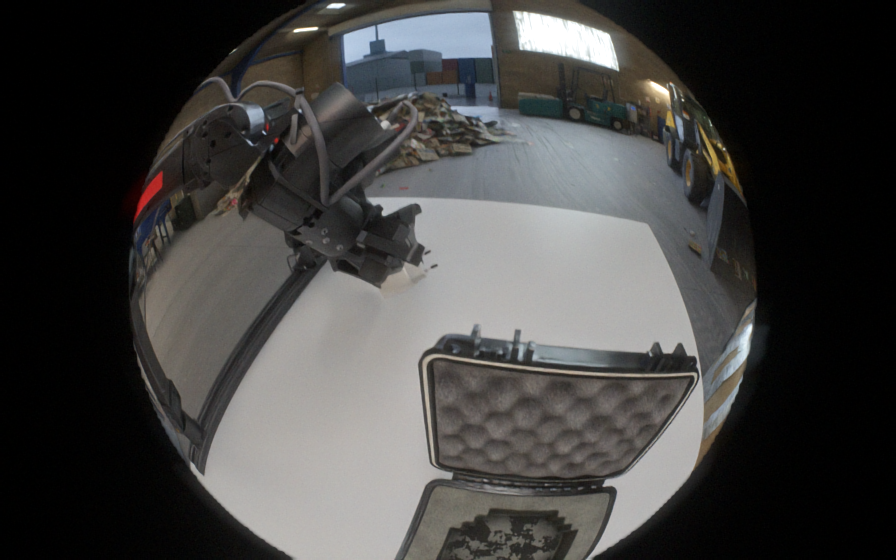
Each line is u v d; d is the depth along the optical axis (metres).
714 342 1.309
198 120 0.108
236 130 0.131
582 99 8.034
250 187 0.196
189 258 2.934
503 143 4.899
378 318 0.579
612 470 0.230
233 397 0.428
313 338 0.547
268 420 0.400
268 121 0.442
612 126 7.266
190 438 0.266
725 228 1.907
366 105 5.691
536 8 5.569
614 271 0.630
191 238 3.516
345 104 0.163
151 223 2.757
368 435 0.393
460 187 3.334
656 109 6.814
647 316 0.512
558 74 7.669
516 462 0.251
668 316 0.500
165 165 0.107
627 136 6.763
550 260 0.678
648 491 0.228
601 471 0.230
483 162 4.027
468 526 0.262
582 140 5.403
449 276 0.661
